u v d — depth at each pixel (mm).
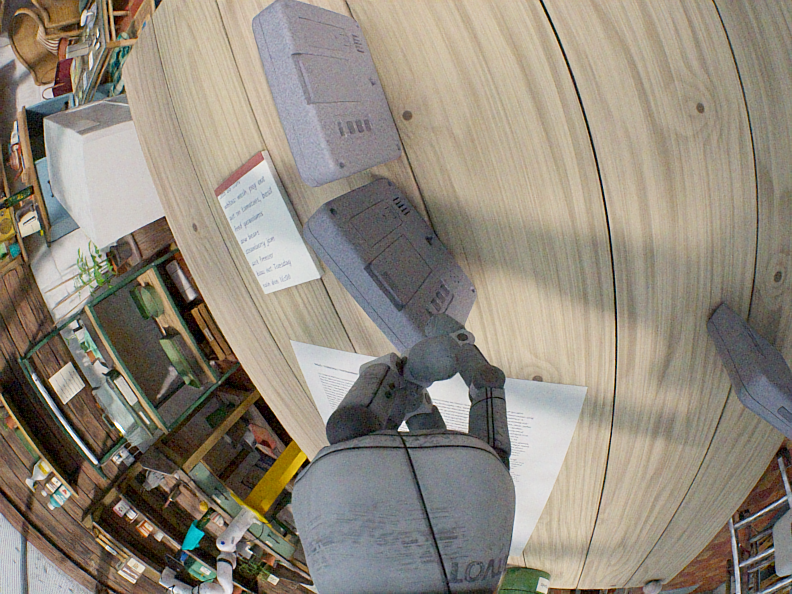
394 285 211
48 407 1004
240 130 307
